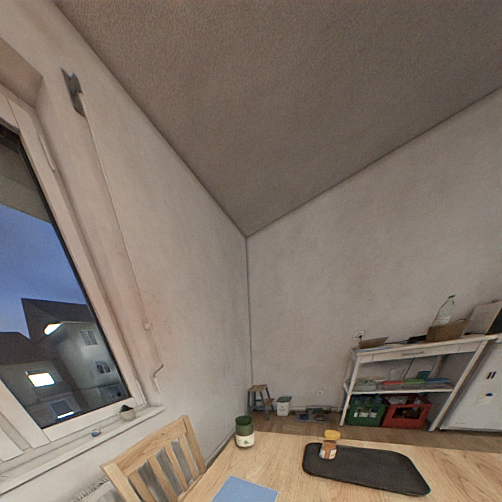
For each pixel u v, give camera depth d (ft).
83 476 2.622
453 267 4.629
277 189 4.642
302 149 3.764
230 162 3.720
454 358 5.045
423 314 5.277
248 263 6.834
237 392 7.700
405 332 5.647
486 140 3.689
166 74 2.406
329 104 3.101
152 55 2.235
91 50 2.105
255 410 9.957
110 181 2.449
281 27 2.230
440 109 3.555
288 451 2.099
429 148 4.024
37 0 1.714
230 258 5.675
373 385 6.109
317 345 7.036
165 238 3.374
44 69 1.806
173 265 3.631
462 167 3.945
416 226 4.603
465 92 3.353
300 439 2.286
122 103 2.458
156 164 3.020
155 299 3.348
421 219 4.517
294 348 7.512
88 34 2.011
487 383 4.224
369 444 1.929
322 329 6.696
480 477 1.331
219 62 2.399
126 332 3.133
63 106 1.959
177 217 3.565
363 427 6.285
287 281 6.507
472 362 4.270
